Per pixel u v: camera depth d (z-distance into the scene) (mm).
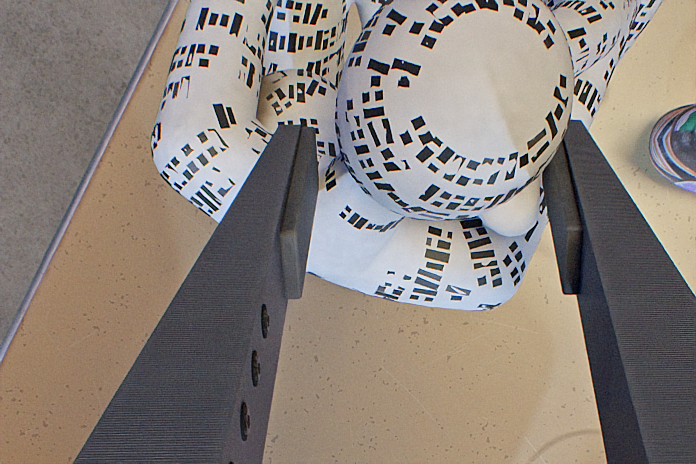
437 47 130
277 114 187
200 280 129
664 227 490
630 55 477
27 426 520
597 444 510
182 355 116
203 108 173
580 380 505
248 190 148
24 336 512
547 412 508
